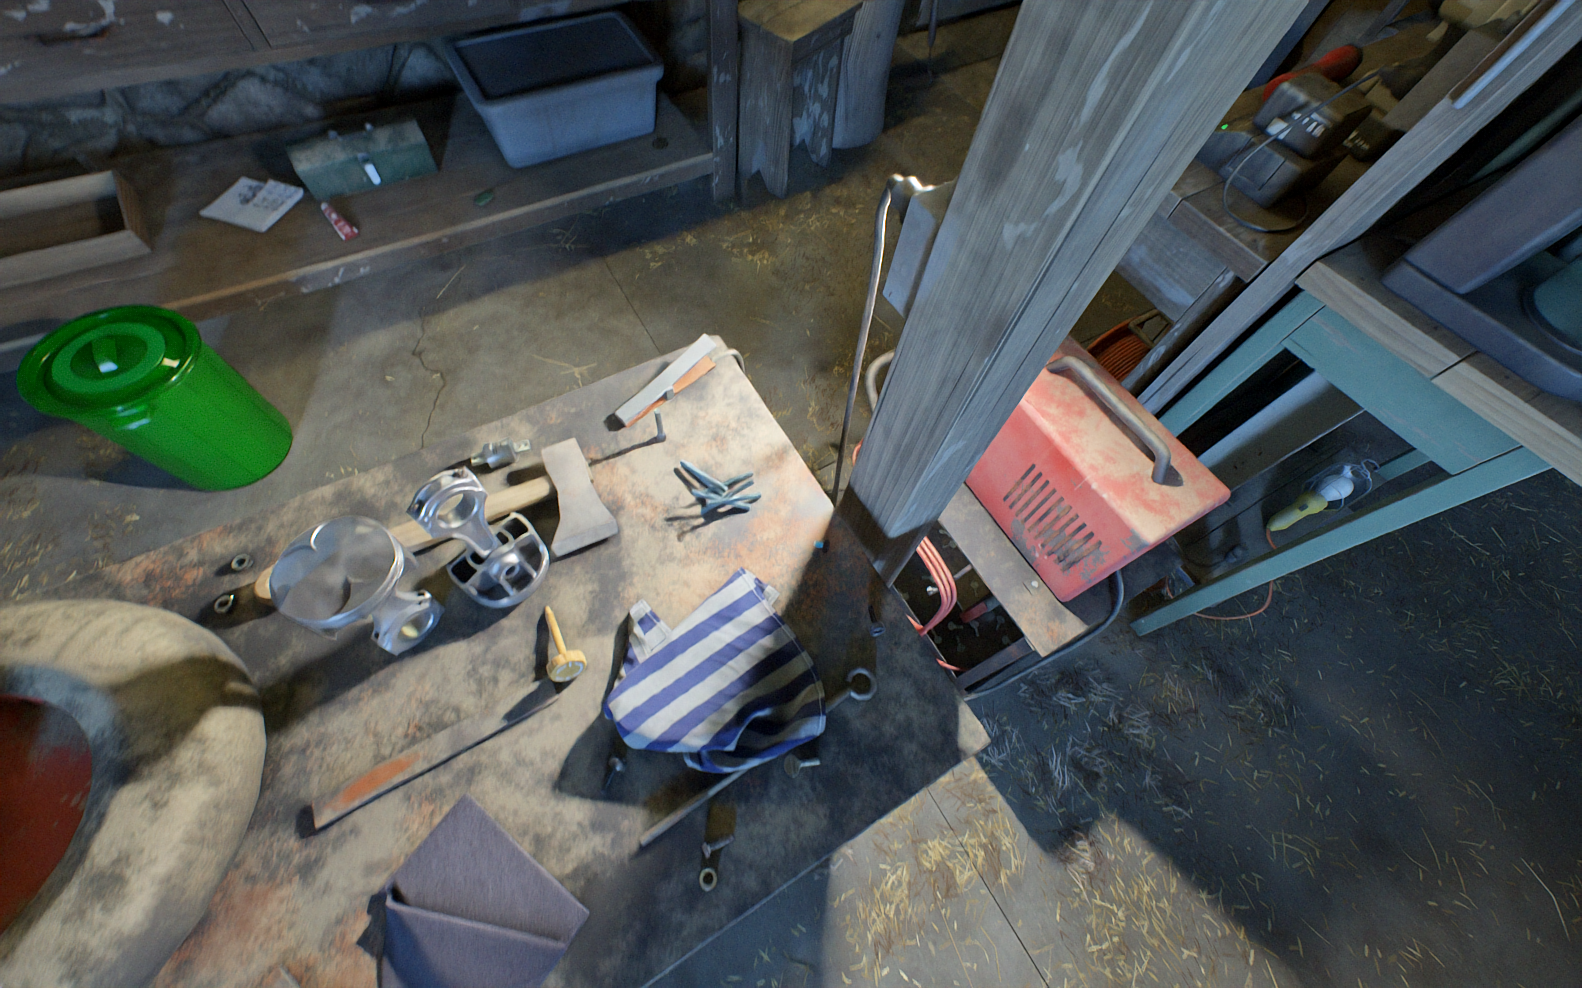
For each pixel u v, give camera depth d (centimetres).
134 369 131.6
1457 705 152.6
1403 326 84.4
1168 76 28.0
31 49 120.0
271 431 158.8
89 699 50.7
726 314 200.7
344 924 51.3
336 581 47.6
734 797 57.4
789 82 195.0
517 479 72.2
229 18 128.7
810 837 56.2
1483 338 80.3
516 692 60.7
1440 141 75.2
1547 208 71.9
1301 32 257.5
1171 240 108.5
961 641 138.0
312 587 47.0
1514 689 155.6
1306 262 90.6
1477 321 80.1
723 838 55.3
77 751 51.5
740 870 54.6
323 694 59.6
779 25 185.2
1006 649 106.0
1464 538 176.1
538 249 210.1
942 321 47.5
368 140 183.3
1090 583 93.6
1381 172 80.4
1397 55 126.8
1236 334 104.8
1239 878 131.7
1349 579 167.6
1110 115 30.0
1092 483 84.7
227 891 52.0
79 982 43.1
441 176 195.2
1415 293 83.7
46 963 43.0
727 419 78.1
